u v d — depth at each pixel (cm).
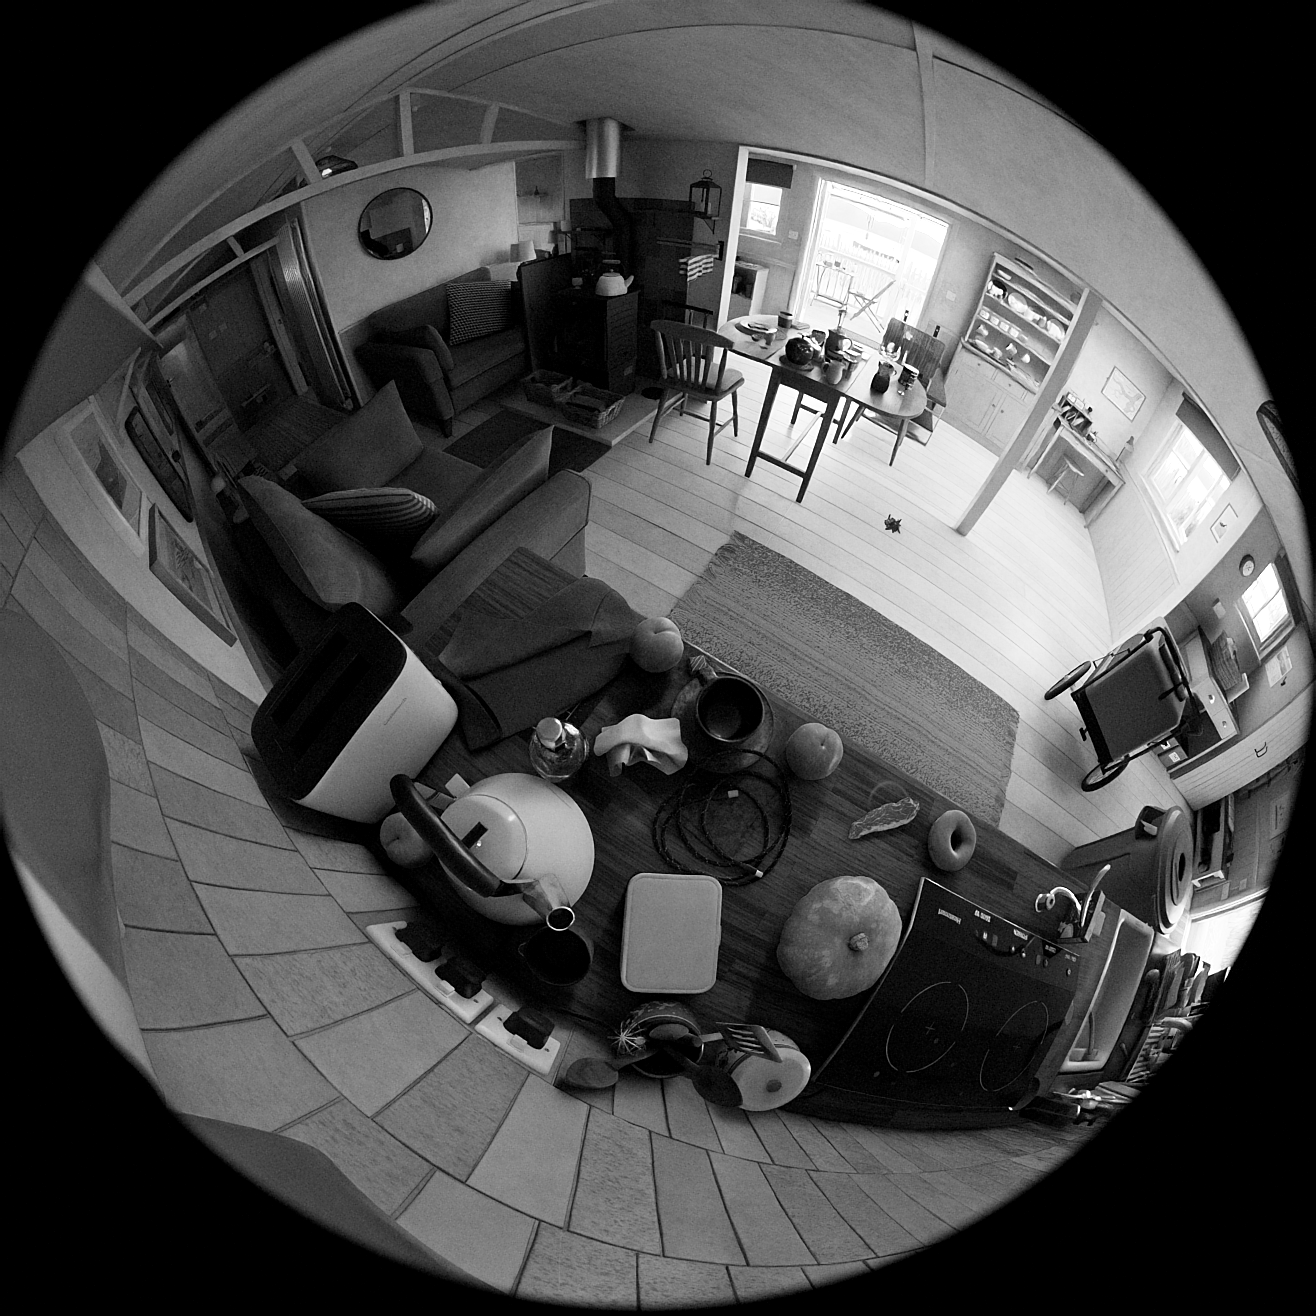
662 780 59.6
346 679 44.1
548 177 298.6
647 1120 22.7
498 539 110.0
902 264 358.9
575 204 174.6
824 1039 38.8
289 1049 9.2
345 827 50.5
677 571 192.6
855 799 58.5
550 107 78.4
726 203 143.9
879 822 55.5
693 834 56.0
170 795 17.7
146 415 72.5
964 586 198.9
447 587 101.6
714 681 60.5
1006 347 216.6
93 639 14.8
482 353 223.6
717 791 58.1
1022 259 137.6
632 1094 27.4
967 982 35.8
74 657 10.8
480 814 37.9
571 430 245.5
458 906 48.8
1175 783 119.9
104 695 14.1
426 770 58.6
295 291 154.0
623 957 42.9
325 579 76.5
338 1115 6.9
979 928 41.5
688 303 213.0
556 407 255.3
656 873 53.2
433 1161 7.5
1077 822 127.2
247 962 12.9
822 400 170.6
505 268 271.1
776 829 56.5
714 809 57.6
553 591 75.6
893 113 36.7
